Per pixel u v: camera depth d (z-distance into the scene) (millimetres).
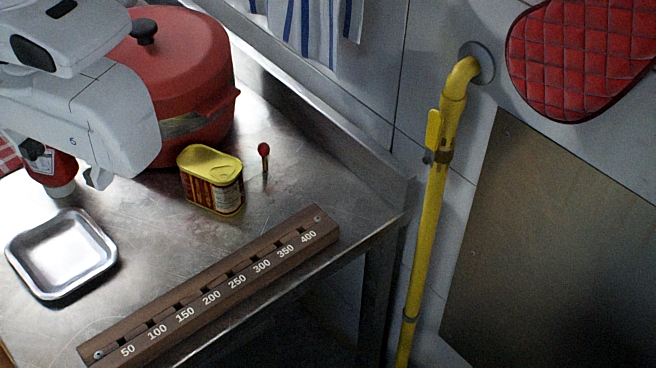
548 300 943
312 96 1129
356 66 1041
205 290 926
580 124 753
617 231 782
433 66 900
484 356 1153
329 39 935
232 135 1178
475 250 1023
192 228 1031
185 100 1018
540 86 713
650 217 735
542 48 687
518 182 875
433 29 865
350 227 1036
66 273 967
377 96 1035
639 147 706
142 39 1053
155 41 1071
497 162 888
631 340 851
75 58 412
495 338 1098
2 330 905
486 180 923
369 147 1045
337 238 1014
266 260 948
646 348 837
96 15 429
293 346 1562
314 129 1149
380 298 1232
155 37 1079
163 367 870
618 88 646
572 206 819
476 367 1192
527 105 801
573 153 781
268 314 958
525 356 1055
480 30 802
